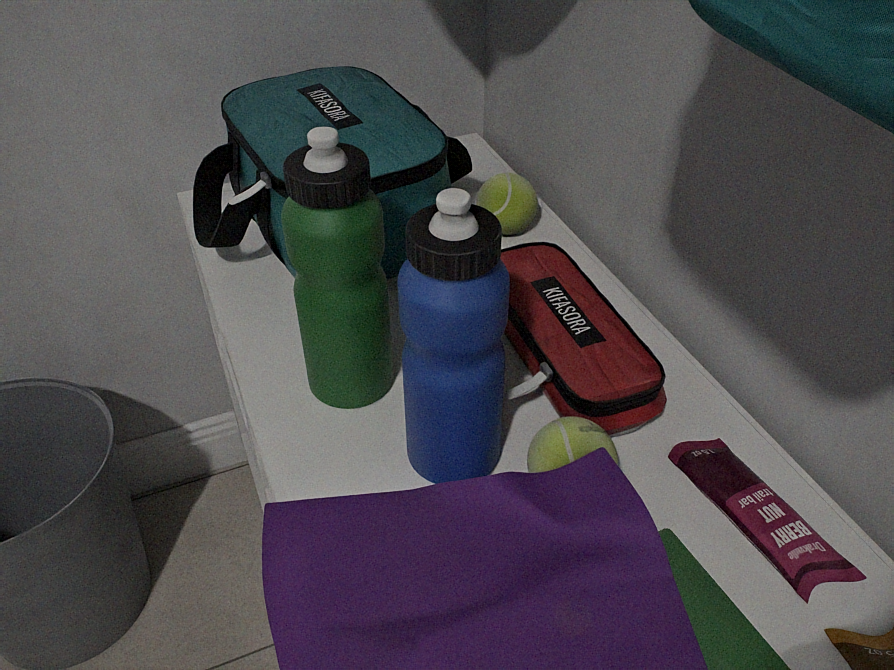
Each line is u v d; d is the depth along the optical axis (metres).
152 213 0.955
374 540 0.575
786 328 0.621
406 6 0.922
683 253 0.719
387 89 0.819
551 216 0.896
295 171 0.549
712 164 0.651
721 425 0.658
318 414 0.670
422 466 0.605
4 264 0.925
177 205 0.961
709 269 0.690
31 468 1.051
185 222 0.920
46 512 1.098
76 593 0.920
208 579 1.096
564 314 0.673
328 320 0.607
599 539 0.566
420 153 0.723
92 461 1.049
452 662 0.493
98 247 0.956
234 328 0.754
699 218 0.685
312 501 0.602
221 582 1.092
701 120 0.650
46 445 1.038
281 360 0.720
